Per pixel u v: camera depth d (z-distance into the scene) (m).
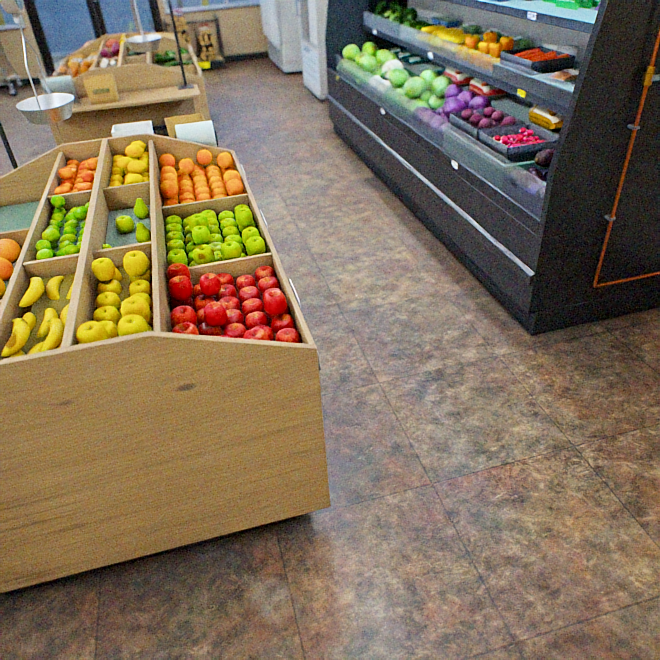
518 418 2.390
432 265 3.470
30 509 1.613
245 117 6.413
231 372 1.522
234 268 2.019
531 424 2.358
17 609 1.838
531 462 2.197
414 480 2.161
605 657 1.616
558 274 2.657
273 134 5.830
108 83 4.083
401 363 2.729
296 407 1.657
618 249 2.666
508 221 2.756
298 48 7.954
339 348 2.854
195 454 1.658
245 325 1.786
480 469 2.184
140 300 1.515
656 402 2.417
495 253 2.895
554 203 2.421
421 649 1.663
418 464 2.222
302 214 4.190
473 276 3.337
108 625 1.777
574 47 3.130
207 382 1.520
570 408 2.419
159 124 4.603
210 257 2.012
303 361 1.566
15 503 1.585
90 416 1.484
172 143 2.856
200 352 1.460
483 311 3.041
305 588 1.837
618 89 2.194
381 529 1.997
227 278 1.964
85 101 4.238
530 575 1.827
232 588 1.852
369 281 3.362
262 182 4.760
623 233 2.618
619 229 2.598
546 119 3.240
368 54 5.238
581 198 2.443
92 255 1.853
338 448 2.315
